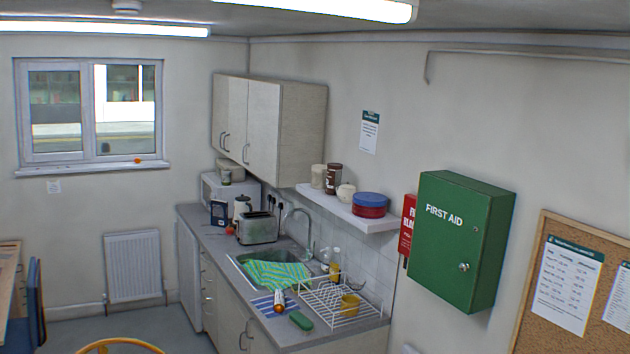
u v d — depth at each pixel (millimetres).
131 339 2102
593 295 1302
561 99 1379
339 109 2553
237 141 3163
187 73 3484
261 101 2739
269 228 3037
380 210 2116
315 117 2656
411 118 2030
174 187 3664
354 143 2445
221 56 3584
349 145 2489
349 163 2502
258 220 2990
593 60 1237
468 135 1743
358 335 2167
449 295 1681
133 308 3719
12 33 2779
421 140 1983
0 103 2864
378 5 966
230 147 3305
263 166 2776
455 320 1860
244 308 2464
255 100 2822
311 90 2598
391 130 2162
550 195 1441
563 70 1362
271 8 1528
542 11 1038
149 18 2148
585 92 1303
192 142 3646
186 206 3692
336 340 2102
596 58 1224
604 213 1274
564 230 1390
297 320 2095
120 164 3415
